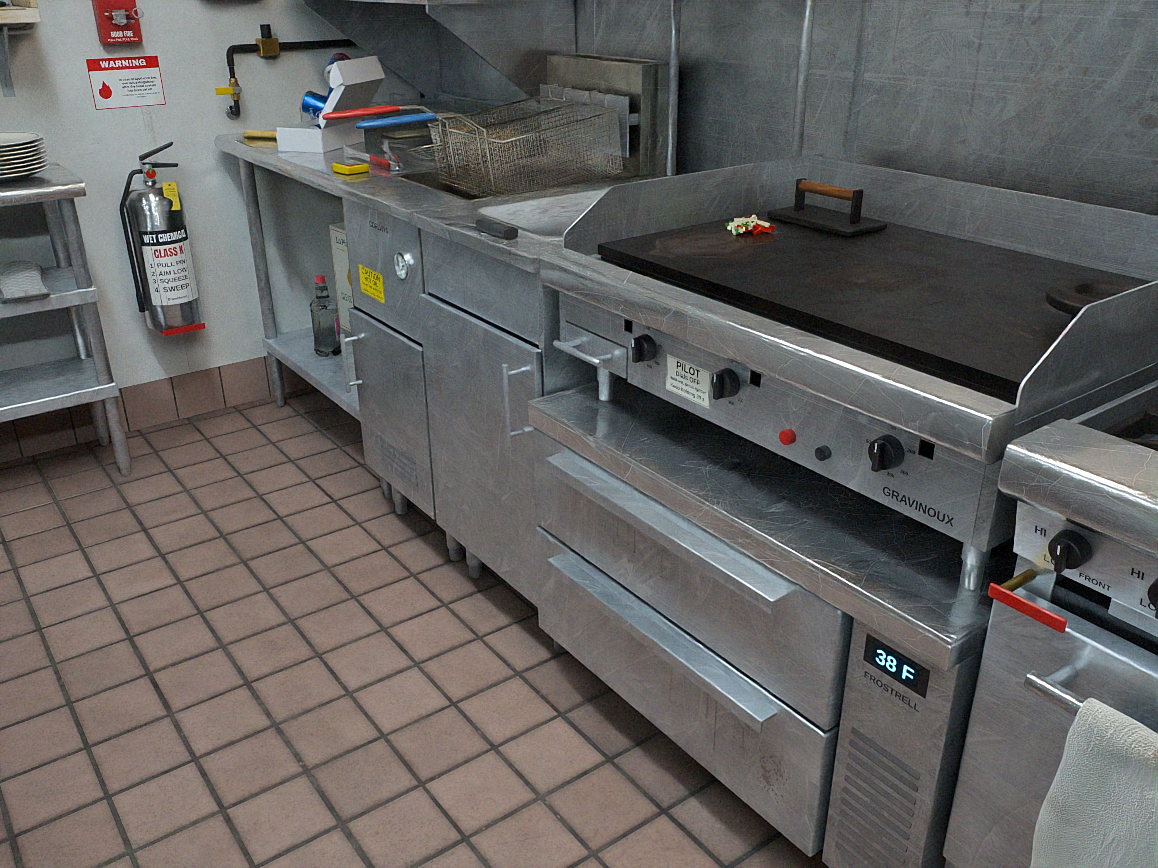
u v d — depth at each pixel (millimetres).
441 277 2112
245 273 3353
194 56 3035
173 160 3099
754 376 1707
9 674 2162
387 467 2585
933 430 1166
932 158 1965
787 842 1734
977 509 1193
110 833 1762
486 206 2129
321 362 3159
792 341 1326
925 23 1904
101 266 3078
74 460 3103
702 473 1608
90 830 1769
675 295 1513
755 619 1490
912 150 1997
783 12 2168
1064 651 1123
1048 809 1112
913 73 1951
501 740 1967
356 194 2305
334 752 1940
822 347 1304
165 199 2958
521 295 1869
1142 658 1066
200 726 2010
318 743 1963
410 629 2299
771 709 1511
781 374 1344
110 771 1899
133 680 2144
